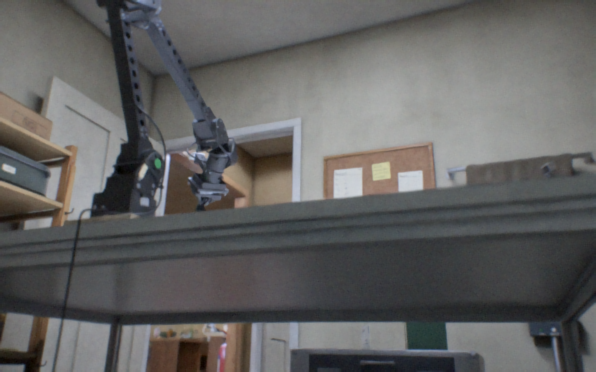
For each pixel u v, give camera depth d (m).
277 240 0.854
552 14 2.918
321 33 3.436
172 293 1.705
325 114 3.291
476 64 2.999
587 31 2.813
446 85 3.030
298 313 2.091
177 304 1.988
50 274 1.393
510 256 1.054
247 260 1.173
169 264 1.236
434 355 2.058
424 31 3.199
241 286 1.538
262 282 1.461
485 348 2.527
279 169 5.295
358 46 3.354
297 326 2.910
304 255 1.108
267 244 0.858
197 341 7.214
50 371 2.635
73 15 3.279
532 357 2.440
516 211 0.730
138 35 3.519
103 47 3.498
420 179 2.900
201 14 3.291
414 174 2.923
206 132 1.448
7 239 1.071
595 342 2.364
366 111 3.182
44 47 3.036
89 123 3.065
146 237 0.956
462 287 1.433
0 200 2.269
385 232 0.790
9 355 2.039
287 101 3.439
